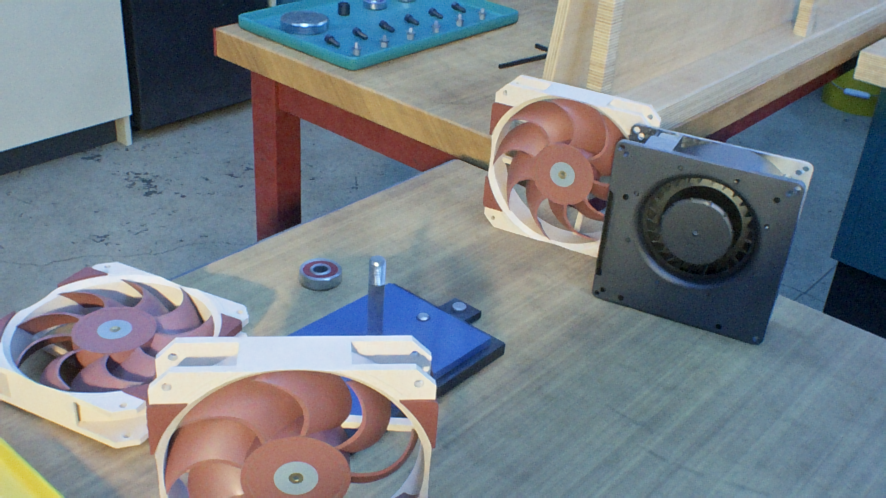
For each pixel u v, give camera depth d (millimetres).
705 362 643
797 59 1188
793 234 636
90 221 2573
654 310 686
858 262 1394
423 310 645
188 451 431
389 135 1088
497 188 772
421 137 1005
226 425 432
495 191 772
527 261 742
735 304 656
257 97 1212
